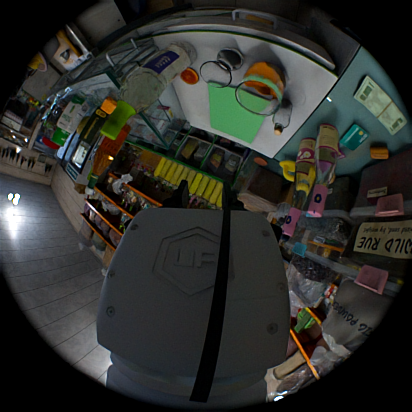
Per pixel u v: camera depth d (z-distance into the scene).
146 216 0.086
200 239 0.072
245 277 0.051
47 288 0.512
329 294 0.689
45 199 1.836
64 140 0.407
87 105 0.304
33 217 1.101
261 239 0.070
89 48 0.161
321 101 0.168
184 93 0.363
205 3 0.240
